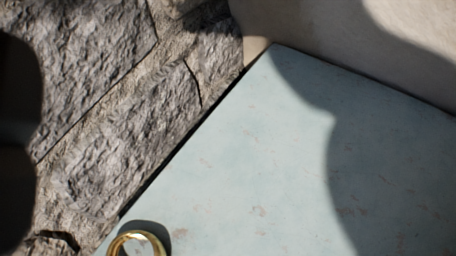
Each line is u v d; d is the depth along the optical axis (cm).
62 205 44.8
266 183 41.0
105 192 49.4
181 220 40.4
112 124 45.8
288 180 40.7
